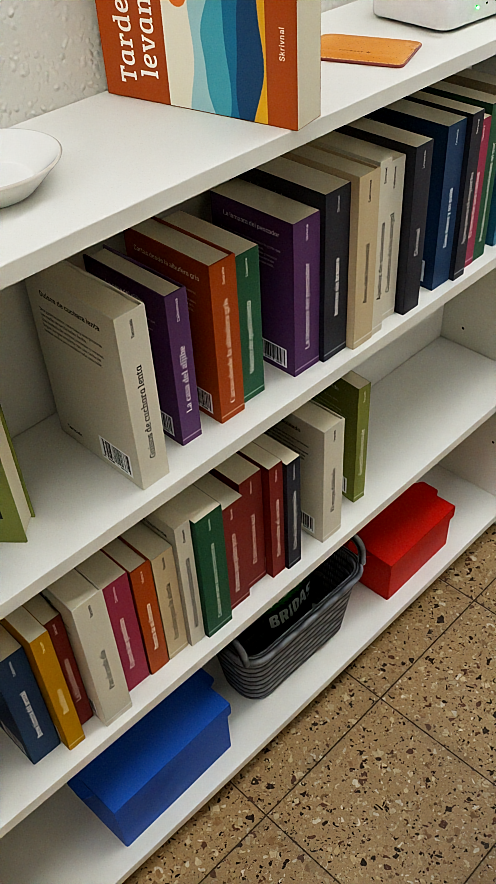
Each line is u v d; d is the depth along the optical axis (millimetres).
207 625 965
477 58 791
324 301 845
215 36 641
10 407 812
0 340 767
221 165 617
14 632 774
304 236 782
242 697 1229
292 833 1144
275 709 1212
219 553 911
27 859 1068
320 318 862
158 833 1087
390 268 909
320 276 830
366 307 889
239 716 1206
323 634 1253
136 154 634
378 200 816
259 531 985
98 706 880
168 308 707
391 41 790
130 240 778
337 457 1003
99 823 1100
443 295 983
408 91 738
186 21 647
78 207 574
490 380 1306
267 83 641
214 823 1159
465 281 1008
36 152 608
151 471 762
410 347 1344
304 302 830
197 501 874
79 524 740
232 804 1178
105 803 1007
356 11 883
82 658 824
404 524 1341
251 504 945
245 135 651
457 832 1133
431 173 902
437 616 1396
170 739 1065
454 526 1453
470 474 1519
